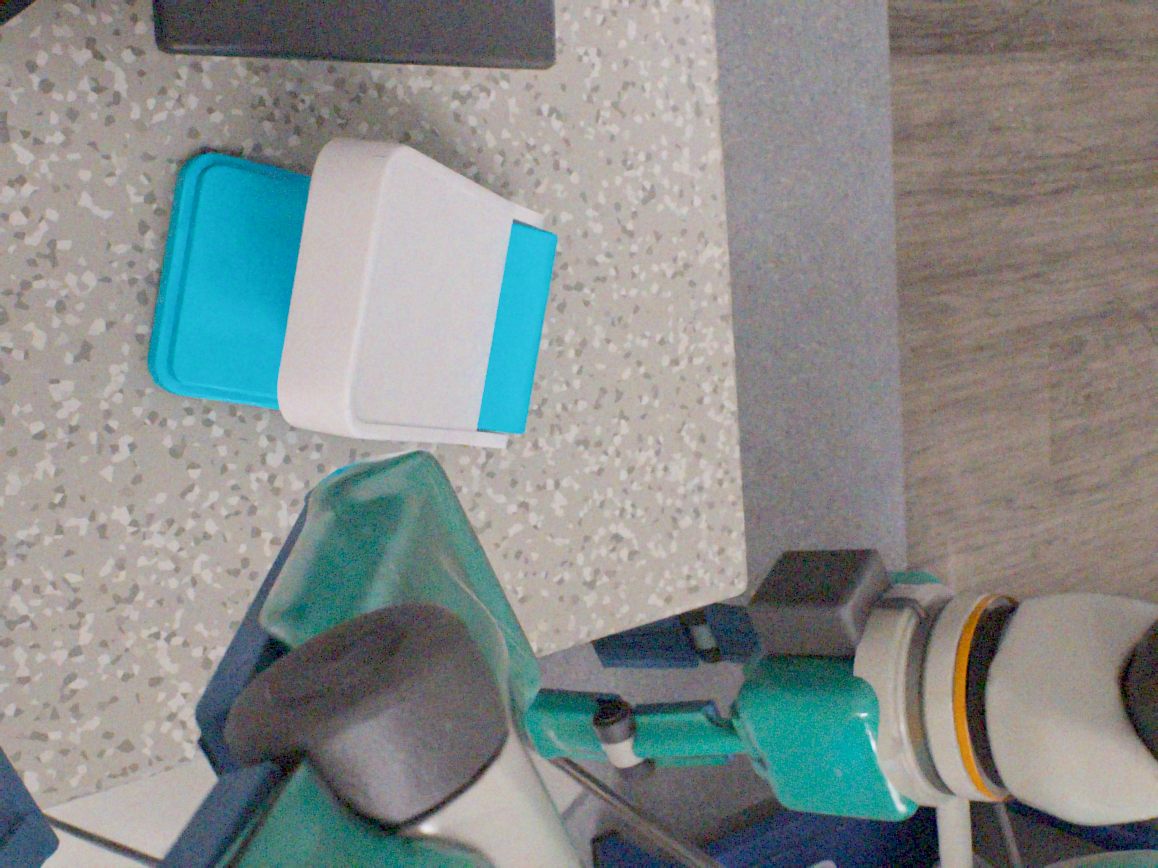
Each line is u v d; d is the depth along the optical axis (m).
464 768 0.077
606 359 0.367
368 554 0.102
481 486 0.350
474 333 0.289
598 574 0.374
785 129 1.575
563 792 1.316
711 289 0.383
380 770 0.075
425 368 0.269
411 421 0.267
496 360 0.303
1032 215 1.831
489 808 0.078
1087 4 1.840
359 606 0.093
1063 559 1.959
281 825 0.069
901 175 1.687
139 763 0.309
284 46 0.250
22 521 0.289
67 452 0.292
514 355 0.306
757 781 1.677
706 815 1.637
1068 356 1.909
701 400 0.386
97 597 0.299
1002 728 0.399
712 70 0.374
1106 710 0.389
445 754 0.077
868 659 0.426
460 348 0.284
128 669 0.305
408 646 0.079
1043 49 1.803
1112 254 1.936
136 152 0.292
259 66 0.305
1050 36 1.807
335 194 0.240
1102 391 1.961
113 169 0.290
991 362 1.821
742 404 1.590
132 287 0.295
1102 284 1.931
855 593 0.430
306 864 0.070
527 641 0.127
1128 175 1.934
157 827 1.028
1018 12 1.767
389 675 0.076
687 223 0.376
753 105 1.545
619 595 0.379
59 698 0.297
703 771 1.626
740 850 1.509
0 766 0.134
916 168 1.700
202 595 0.312
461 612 0.105
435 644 0.078
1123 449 2.006
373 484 0.117
